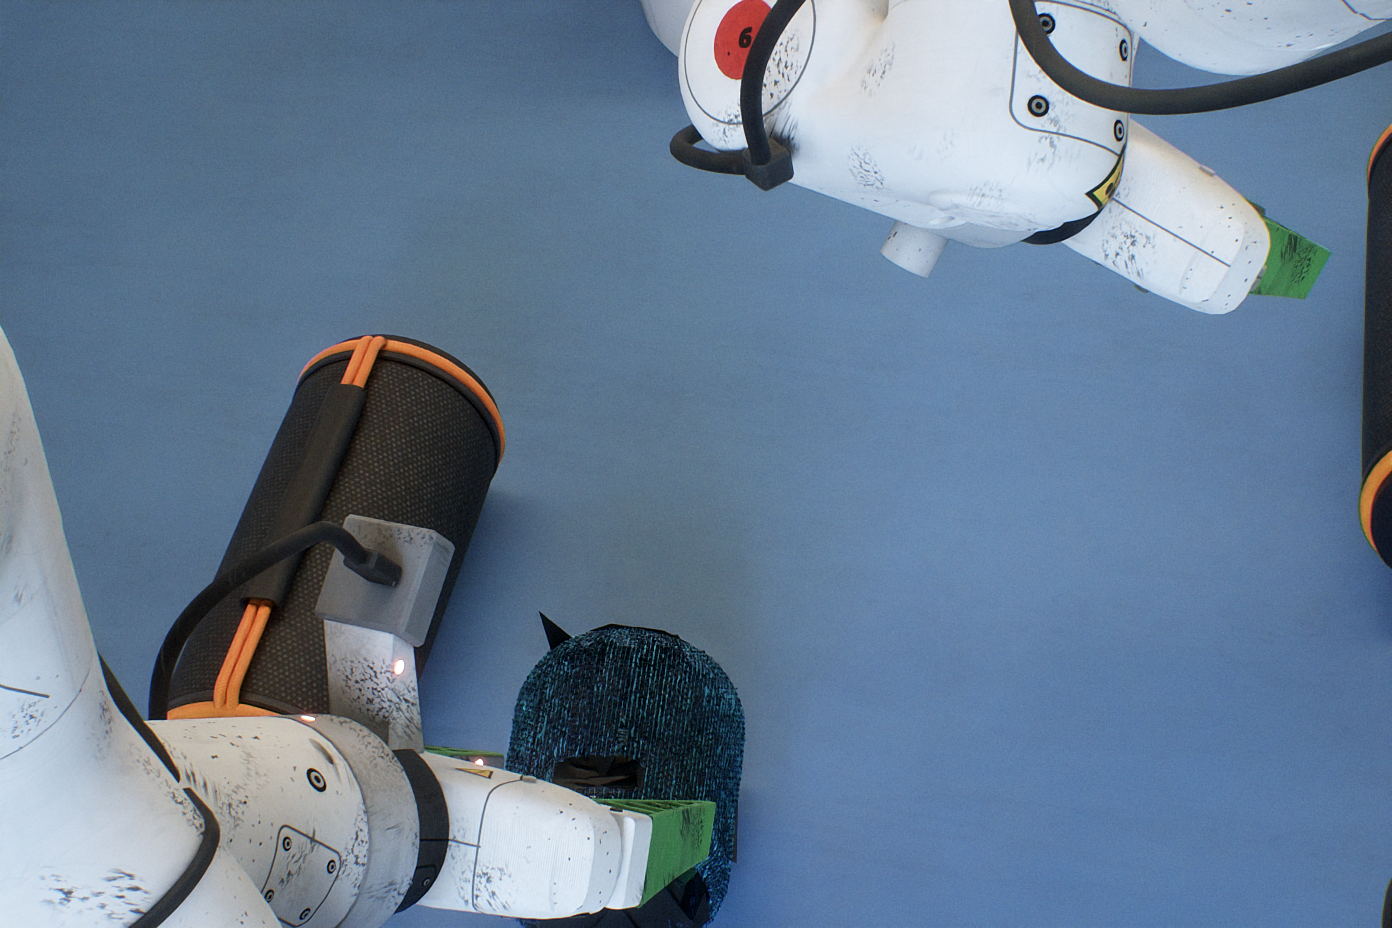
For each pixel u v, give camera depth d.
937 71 0.956
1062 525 1.376
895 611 1.357
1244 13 0.800
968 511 1.390
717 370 1.474
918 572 1.370
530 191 1.582
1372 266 1.364
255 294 1.560
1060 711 1.306
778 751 1.314
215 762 0.965
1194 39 0.826
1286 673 1.301
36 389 1.537
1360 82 1.548
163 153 1.648
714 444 1.441
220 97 1.674
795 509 1.406
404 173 1.607
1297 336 1.434
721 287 1.513
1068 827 1.264
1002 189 0.956
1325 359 1.421
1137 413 1.416
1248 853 1.242
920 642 1.343
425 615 1.061
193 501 1.466
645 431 1.454
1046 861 1.255
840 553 1.384
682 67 1.033
